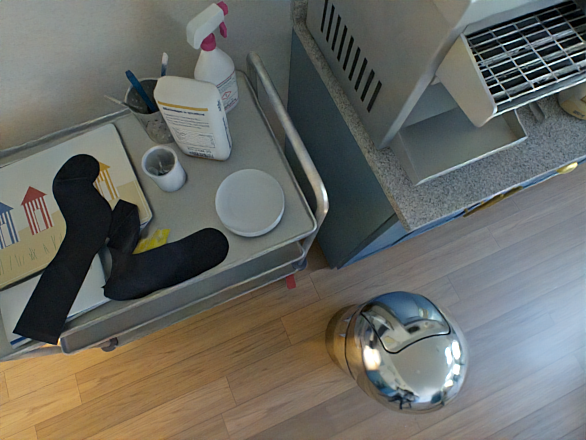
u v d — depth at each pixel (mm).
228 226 734
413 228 719
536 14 529
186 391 1434
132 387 1435
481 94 458
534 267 1614
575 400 1448
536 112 800
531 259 1625
